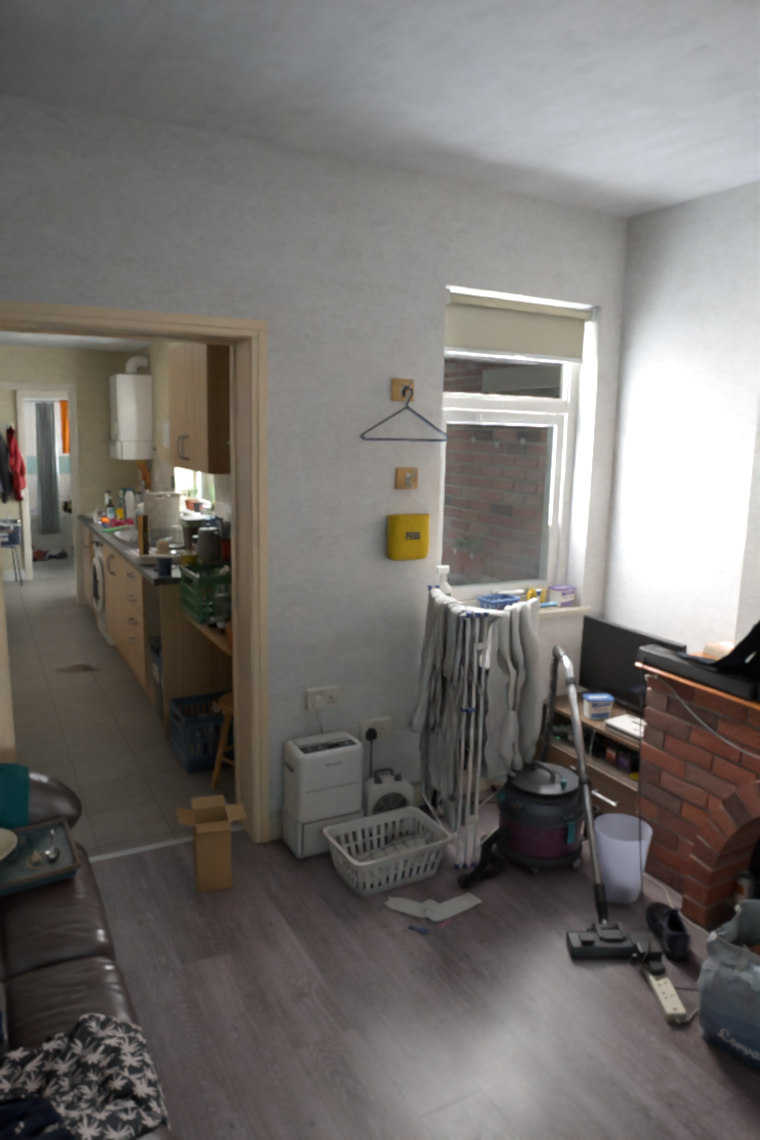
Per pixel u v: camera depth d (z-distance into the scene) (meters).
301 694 3.148
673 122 2.423
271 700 3.088
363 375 3.039
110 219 2.508
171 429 4.707
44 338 6.106
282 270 2.813
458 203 3.107
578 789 2.897
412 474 3.199
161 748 4.076
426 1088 1.954
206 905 2.723
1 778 2.265
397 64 2.098
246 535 2.965
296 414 2.935
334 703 3.186
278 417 2.903
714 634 3.274
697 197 3.182
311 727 3.196
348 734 3.165
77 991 1.631
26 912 1.903
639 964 2.440
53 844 2.154
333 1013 2.217
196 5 1.800
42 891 1.987
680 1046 2.099
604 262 3.514
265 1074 1.987
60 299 2.480
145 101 2.361
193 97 2.332
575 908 2.751
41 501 9.842
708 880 2.605
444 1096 1.930
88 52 2.034
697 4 1.729
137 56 2.061
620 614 3.759
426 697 3.091
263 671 3.031
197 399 4.135
